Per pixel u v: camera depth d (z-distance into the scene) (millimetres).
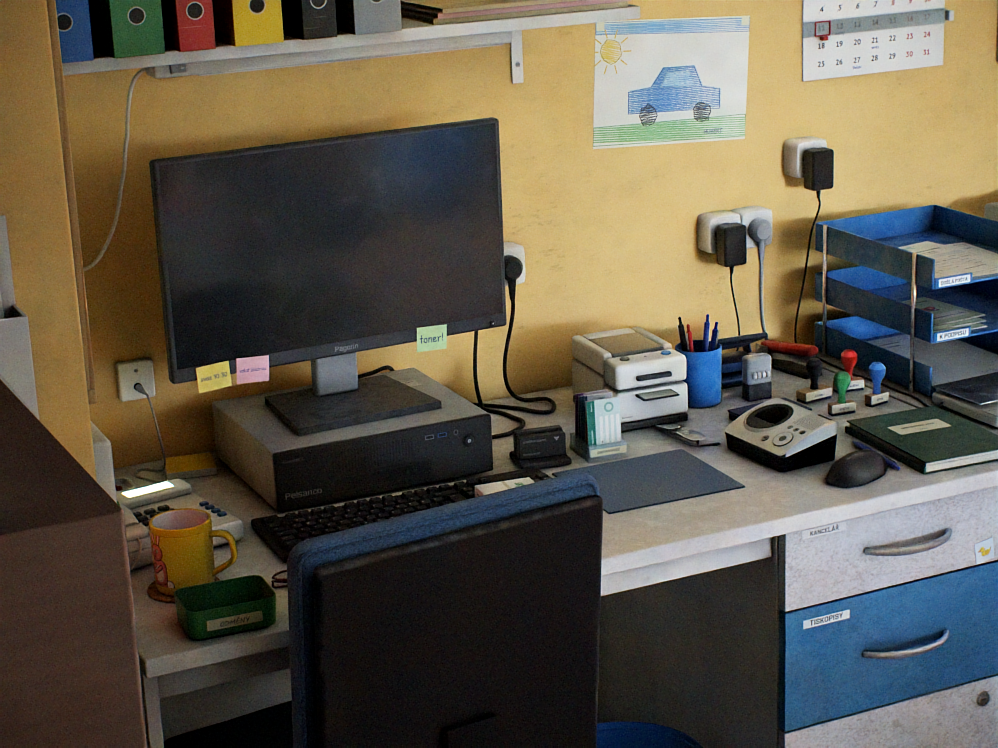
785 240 3495
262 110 3018
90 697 582
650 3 3262
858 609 2873
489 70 3166
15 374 2137
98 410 3023
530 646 2457
